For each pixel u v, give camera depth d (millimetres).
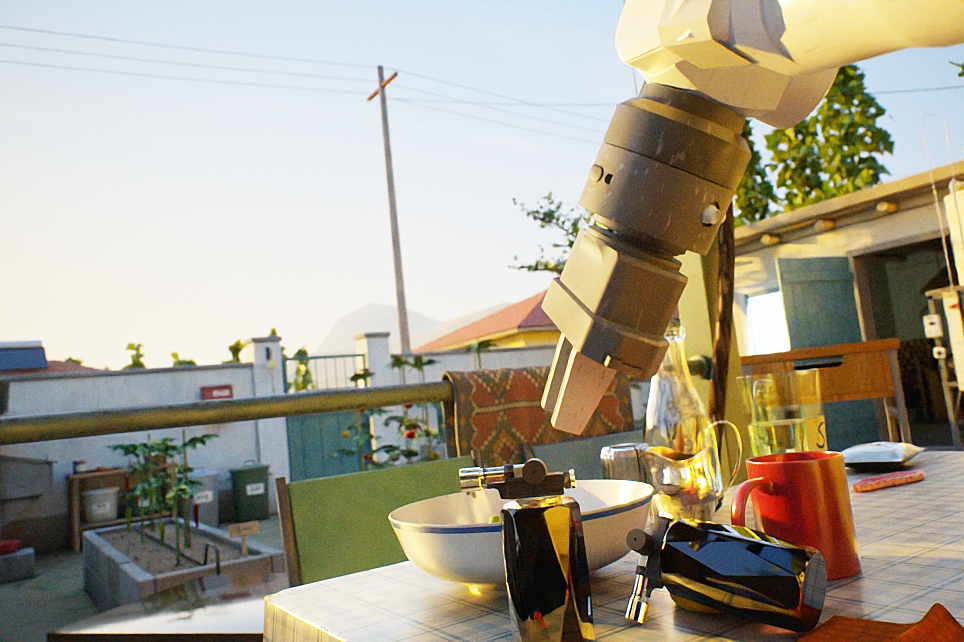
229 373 7825
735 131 445
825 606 550
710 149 426
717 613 561
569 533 503
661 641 513
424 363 4699
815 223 8239
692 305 1961
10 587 5190
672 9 384
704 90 428
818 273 7833
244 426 7822
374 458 8545
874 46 316
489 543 619
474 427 1507
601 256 461
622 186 441
